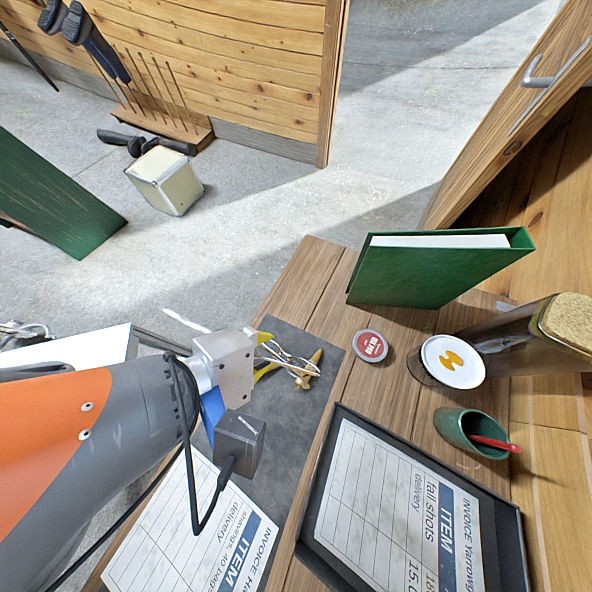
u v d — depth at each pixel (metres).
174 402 0.209
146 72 2.375
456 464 0.523
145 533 0.508
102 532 1.102
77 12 2.013
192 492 0.162
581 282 0.557
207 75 2.074
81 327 1.561
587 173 0.720
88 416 0.173
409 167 2.113
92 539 1.098
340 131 2.456
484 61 2.742
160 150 1.887
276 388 0.606
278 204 2.014
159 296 1.637
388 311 0.690
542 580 0.438
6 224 1.993
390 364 0.619
